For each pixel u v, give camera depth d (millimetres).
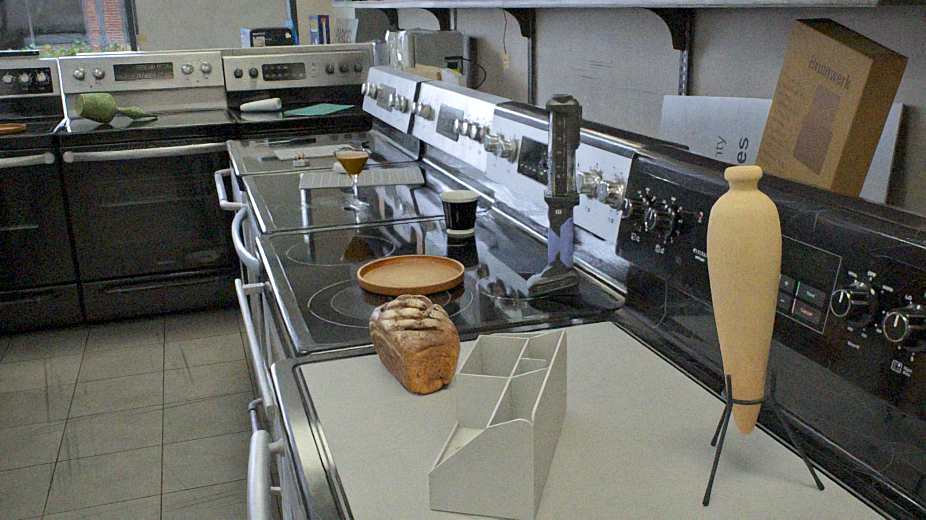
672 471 960
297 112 4271
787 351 1058
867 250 908
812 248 984
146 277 4057
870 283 902
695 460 981
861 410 953
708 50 2519
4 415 3217
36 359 3726
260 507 1086
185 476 2762
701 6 1760
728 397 902
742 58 2372
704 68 2547
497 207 2139
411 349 1127
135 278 4043
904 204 1891
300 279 1674
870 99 1488
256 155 3084
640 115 2932
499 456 861
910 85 1841
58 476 2785
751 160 2308
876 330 891
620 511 888
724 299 881
